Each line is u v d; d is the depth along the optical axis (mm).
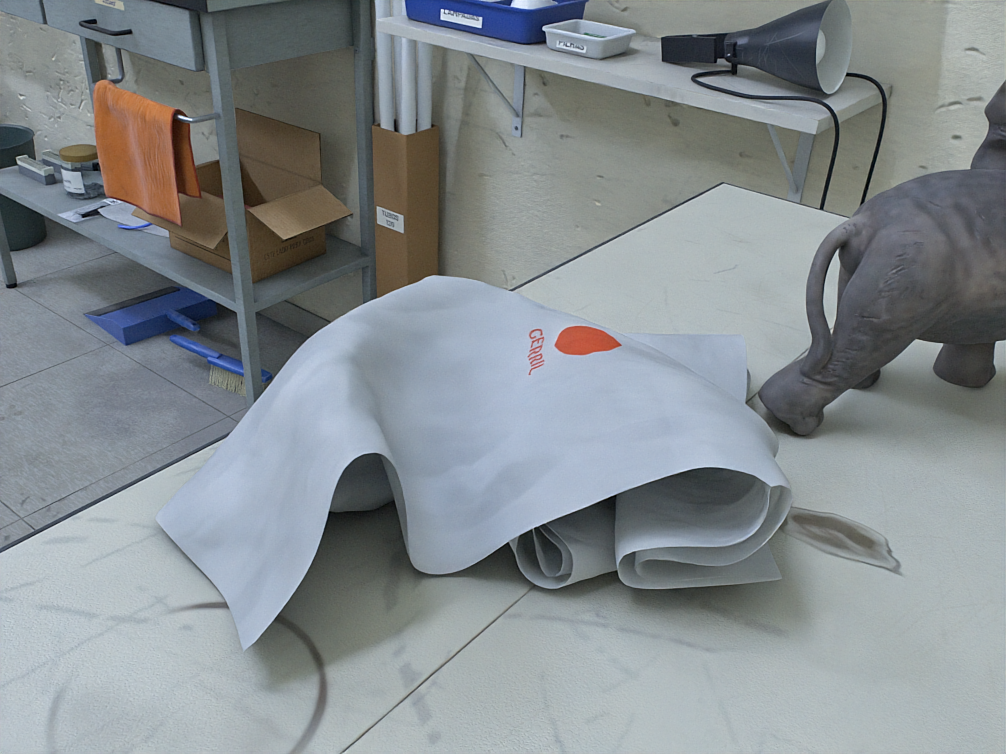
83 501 1773
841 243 456
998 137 471
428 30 1429
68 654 338
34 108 2776
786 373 470
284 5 1669
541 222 1742
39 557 379
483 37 1404
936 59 1226
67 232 2805
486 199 1805
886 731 325
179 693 325
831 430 481
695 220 716
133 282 2547
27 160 2324
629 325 568
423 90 1712
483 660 344
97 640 344
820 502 431
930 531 417
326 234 2121
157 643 344
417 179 1771
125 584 368
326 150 2039
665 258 654
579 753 312
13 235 2654
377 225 1848
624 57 1335
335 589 371
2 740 307
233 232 1736
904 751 318
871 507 429
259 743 310
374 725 319
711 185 1497
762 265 651
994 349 522
